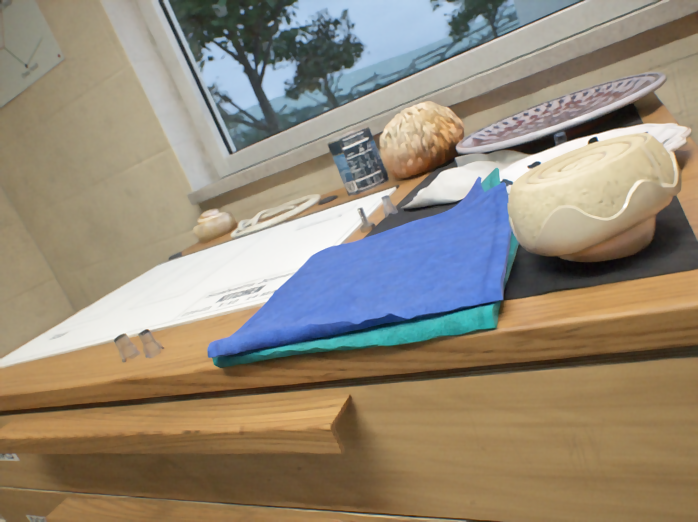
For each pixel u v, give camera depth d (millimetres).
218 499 490
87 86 1338
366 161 926
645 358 261
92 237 1591
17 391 575
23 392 564
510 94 919
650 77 700
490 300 292
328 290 416
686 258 273
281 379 374
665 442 272
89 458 570
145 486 542
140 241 1505
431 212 588
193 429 400
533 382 291
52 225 1652
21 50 1379
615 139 316
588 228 271
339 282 424
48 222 1655
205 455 467
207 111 1374
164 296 738
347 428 372
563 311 274
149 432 428
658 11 759
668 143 411
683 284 253
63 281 1759
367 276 408
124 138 1360
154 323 604
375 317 321
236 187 1232
